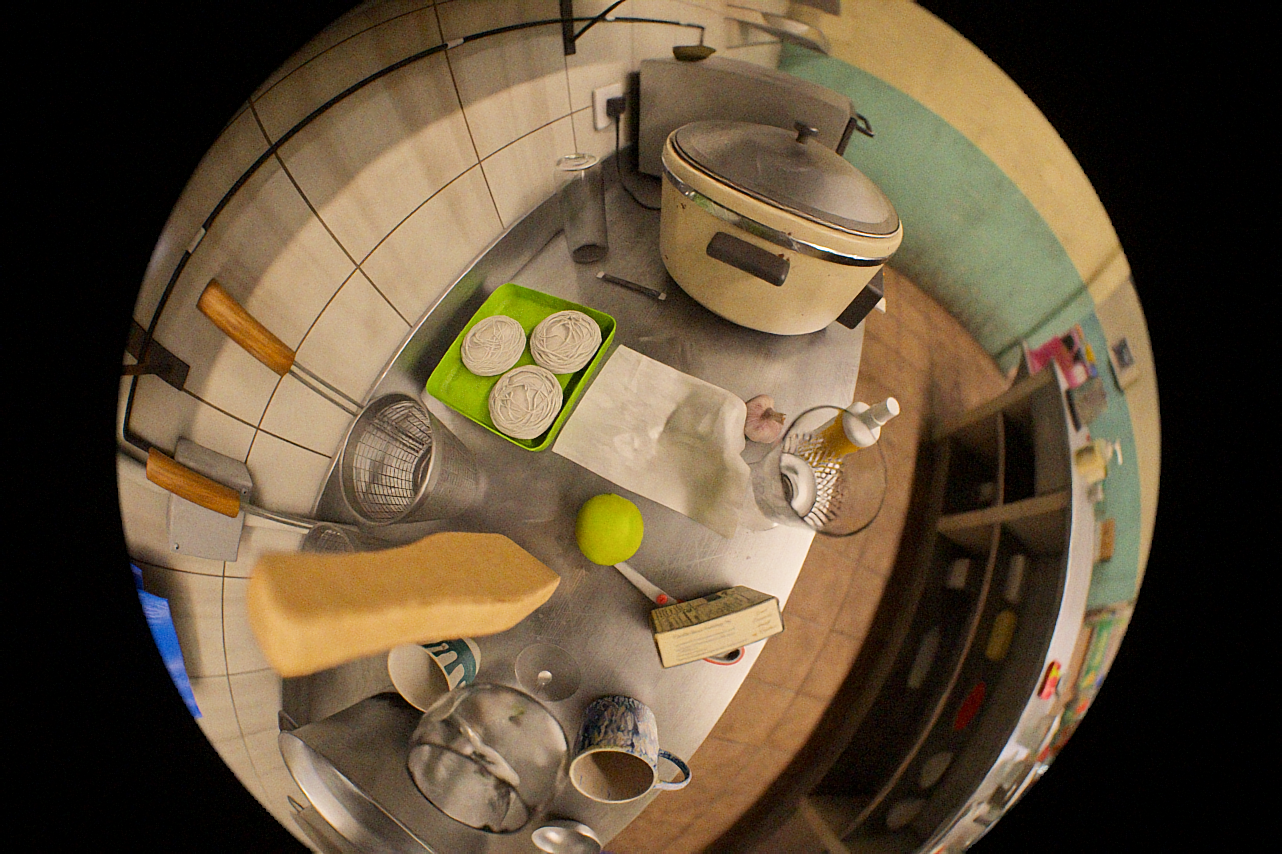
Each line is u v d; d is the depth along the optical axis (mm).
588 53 219
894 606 1002
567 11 120
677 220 298
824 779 658
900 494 1148
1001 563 579
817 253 229
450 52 98
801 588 1046
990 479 1032
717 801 750
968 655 496
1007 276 895
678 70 267
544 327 365
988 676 444
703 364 398
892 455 1200
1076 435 335
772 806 712
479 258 356
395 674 199
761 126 233
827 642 976
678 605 294
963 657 504
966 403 1304
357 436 247
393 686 260
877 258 226
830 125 256
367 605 79
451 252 317
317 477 259
